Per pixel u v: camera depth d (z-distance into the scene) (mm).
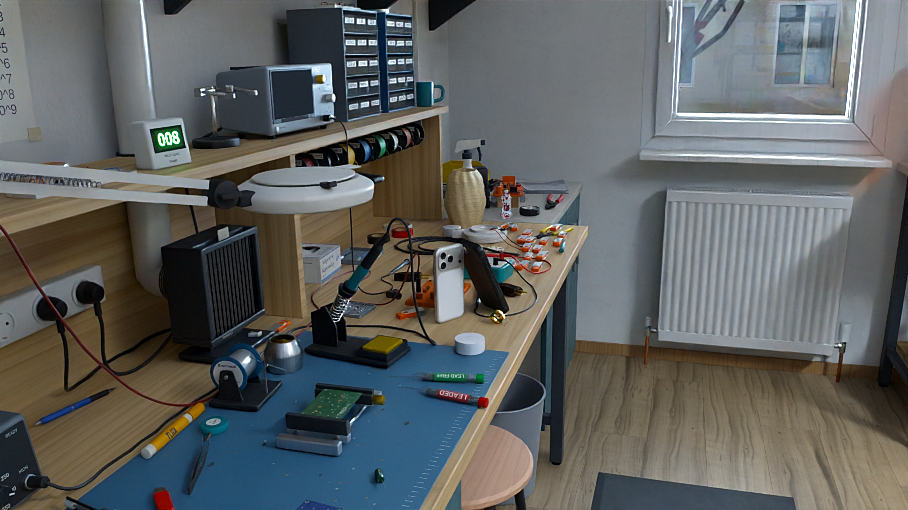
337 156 1597
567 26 2864
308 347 1262
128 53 1163
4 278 1035
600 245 3058
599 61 2864
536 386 2199
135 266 1269
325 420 962
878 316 2802
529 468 1378
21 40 1054
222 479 889
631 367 3033
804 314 2771
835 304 2726
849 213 2628
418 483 876
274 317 1450
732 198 2737
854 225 2743
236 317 1275
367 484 876
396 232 2050
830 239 2676
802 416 2588
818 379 2875
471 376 1148
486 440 1479
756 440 2438
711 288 2850
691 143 2843
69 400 1105
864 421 2536
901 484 2155
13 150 1058
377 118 1801
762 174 2795
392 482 879
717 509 2066
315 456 939
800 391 2778
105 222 1223
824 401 2693
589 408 2692
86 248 1185
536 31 2904
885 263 2744
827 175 2725
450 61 3039
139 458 937
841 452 2345
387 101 1949
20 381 1072
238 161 1159
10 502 814
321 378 1168
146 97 1196
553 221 2226
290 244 1402
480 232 1985
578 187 2763
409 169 2253
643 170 2925
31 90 1082
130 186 928
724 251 2798
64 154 1152
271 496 854
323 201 809
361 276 1210
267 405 1079
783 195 2681
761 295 2800
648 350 3105
